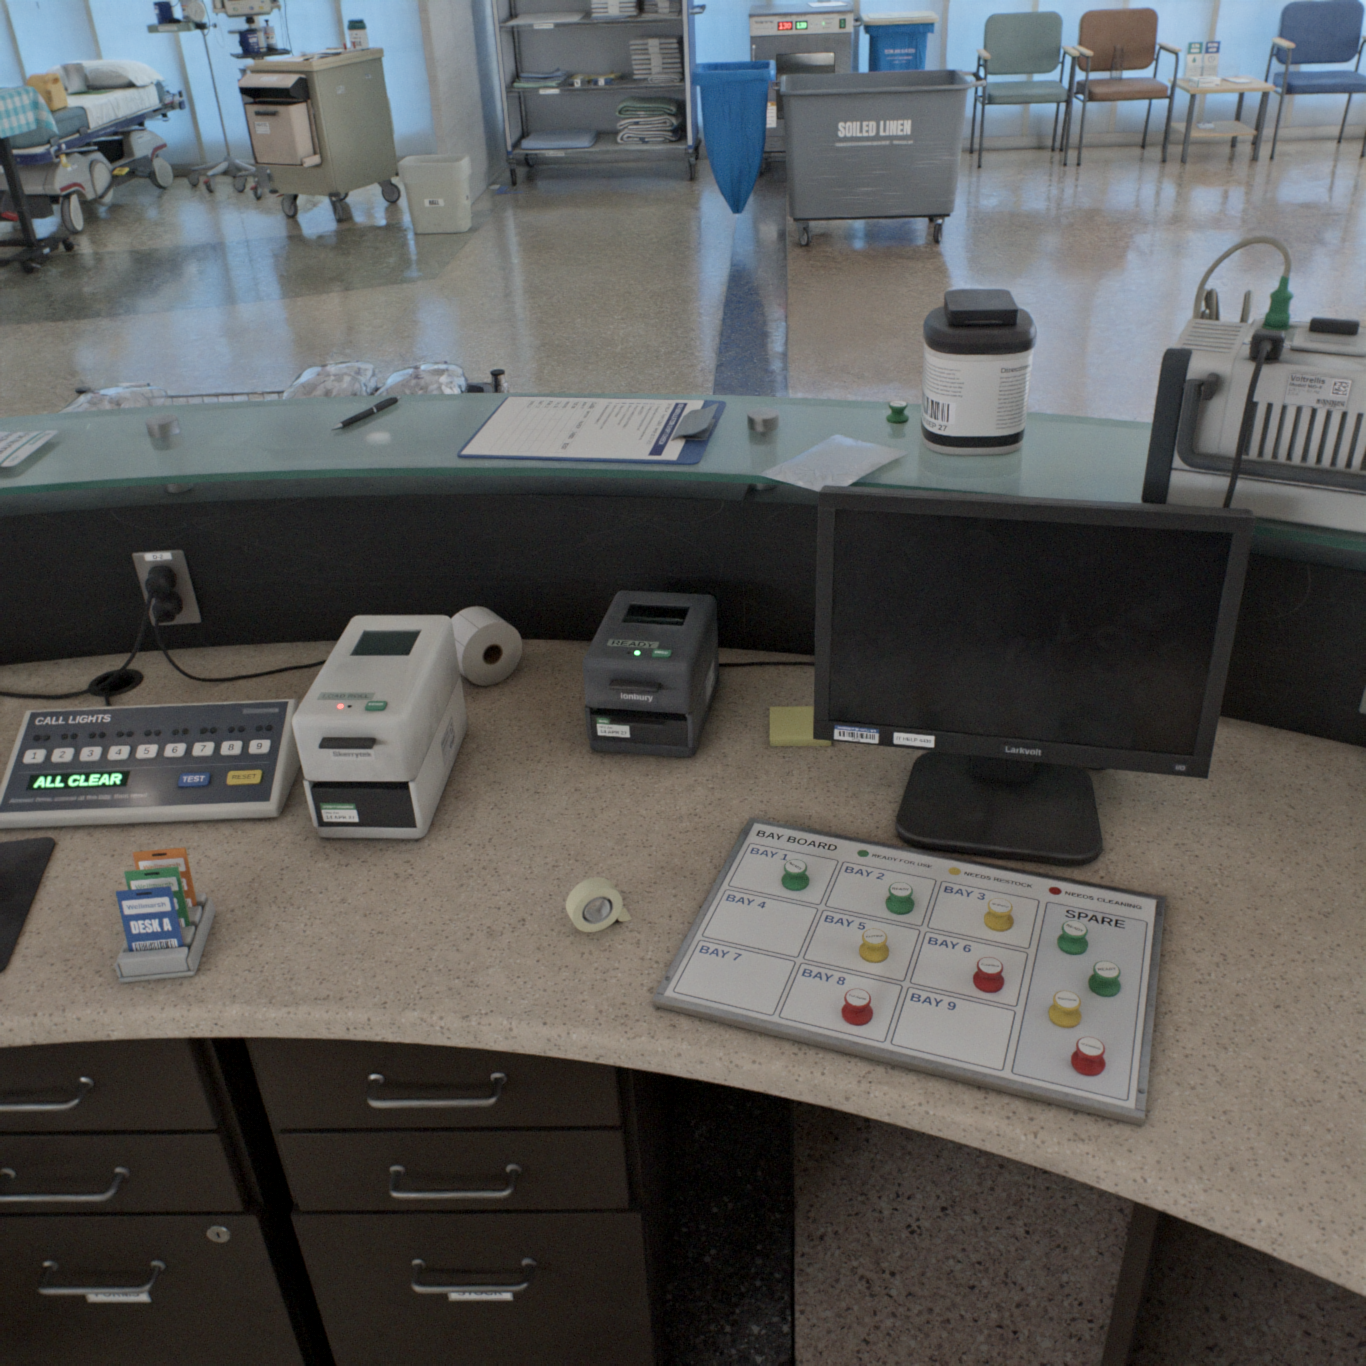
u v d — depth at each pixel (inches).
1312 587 59.83
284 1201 61.74
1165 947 51.31
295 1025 50.59
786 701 67.76
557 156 368.15
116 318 249.08
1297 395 52.36
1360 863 55.08
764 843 57.28
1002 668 56.02
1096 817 57.48
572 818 59.99
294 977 51.88
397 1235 58.87
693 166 338.17
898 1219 75.59
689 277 257.47
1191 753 55.68
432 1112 54.67
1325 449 52.89
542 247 284.10
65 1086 54.37
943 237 276.87
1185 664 53.97
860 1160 79.17
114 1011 50.76
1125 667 54.66
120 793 61.08
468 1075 53.47
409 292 256.51
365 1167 56.57
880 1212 76.04
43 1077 54.12
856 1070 46.67
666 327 229.16
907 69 332.45
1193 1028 47.70
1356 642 60.04
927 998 49.01
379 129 319.89
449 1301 61.31
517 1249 59.19
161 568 71.92
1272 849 56.09
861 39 348.21
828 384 200.00
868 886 54.56
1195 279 241.34
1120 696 55.29
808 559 68.72
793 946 51.69
